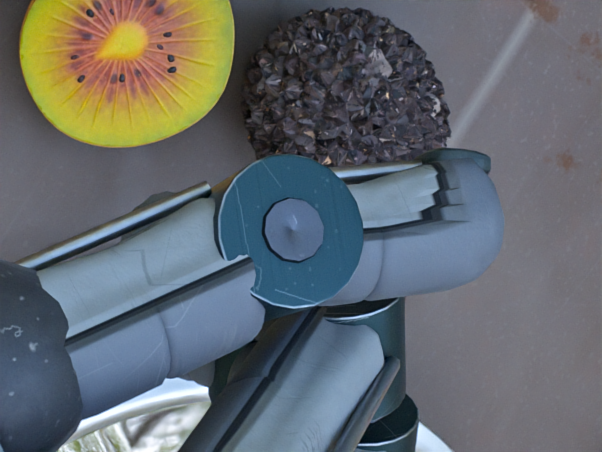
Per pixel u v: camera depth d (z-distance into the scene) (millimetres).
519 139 379
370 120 307
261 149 324
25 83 323
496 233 156
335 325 163
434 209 153
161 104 310
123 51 301
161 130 312
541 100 379
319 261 145
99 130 309
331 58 307
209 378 206
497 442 403
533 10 371
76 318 136
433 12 359
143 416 352
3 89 321
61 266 139
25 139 326
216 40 306
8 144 325
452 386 392
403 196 153
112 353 136
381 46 312
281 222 144
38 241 334
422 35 360
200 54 307
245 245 143
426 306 381
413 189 154
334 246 146
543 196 387
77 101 305
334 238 146
